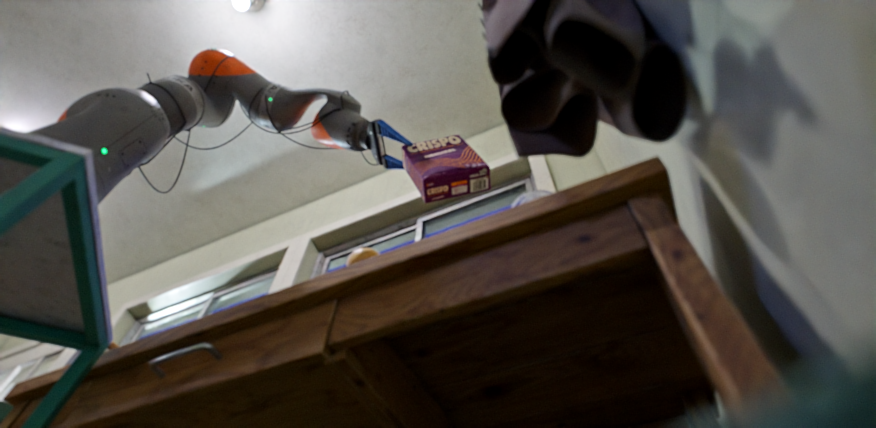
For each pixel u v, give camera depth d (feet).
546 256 1.947
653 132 1.854
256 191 8.443
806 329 1.381
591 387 2.770
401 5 6.563
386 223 7.145
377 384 2.301
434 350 2.609
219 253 8.602
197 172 8.242
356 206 7.611
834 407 0.258
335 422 2.509
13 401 3.011
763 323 1.758
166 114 3.751
